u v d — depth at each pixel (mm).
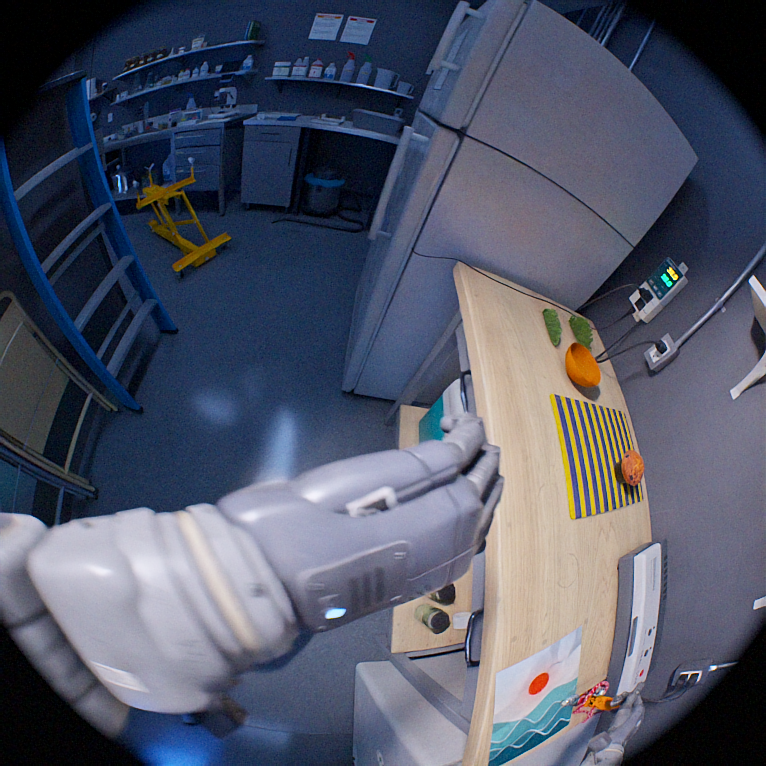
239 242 1810
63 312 472
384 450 1330
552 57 200
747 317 221
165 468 964
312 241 2012
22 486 300
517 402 494
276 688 588
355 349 1106
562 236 608
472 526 104
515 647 254
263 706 501
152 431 1017
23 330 336
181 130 1125
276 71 1106
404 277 800
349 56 1131
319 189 1941
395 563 83
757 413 188
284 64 1065
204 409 1164
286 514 75
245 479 1074
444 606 796
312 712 545
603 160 381
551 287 768
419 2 600
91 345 833
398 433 1176
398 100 1518
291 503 79
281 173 1767
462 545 102
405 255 746
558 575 332
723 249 261
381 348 1092
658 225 488
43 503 434
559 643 258
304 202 2115
